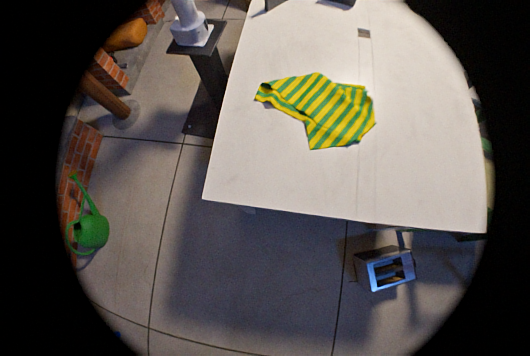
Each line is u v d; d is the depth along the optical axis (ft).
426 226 1.444
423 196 1.495
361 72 1.750
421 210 1.472
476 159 1.556
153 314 3.402
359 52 1.804
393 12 1.959
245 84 1.735
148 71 4.589
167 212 3.825
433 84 1.726
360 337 3.271
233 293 3.491
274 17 1.920
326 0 1.984
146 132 4.212
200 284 3.530
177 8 1.950
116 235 3.734
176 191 3.913
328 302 3.430
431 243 3.603
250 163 1.576
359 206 1.489
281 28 1.881
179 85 4.457
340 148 1.591
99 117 4.348
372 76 1.740
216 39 2.460
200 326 3.362
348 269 3.548
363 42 1.834
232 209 3.819
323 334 3.306
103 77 3.725
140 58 4.456
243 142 1.615
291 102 1.671
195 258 3.632
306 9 1.946
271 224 3.747
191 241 3.701
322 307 3.414
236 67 1.778
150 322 3.366
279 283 3.520
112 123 4.294
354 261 3.455
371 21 1.908
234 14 4.951
